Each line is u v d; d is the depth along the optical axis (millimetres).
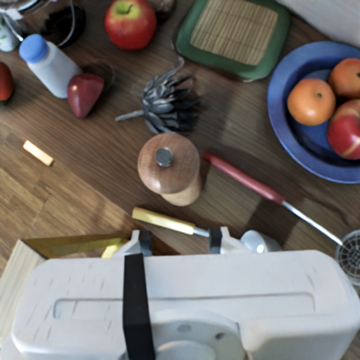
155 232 397
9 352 137
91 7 400
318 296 136
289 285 146
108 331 130
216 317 121
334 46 310
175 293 149
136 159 398
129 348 120
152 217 383
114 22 323
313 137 344
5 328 555
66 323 136
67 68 362
